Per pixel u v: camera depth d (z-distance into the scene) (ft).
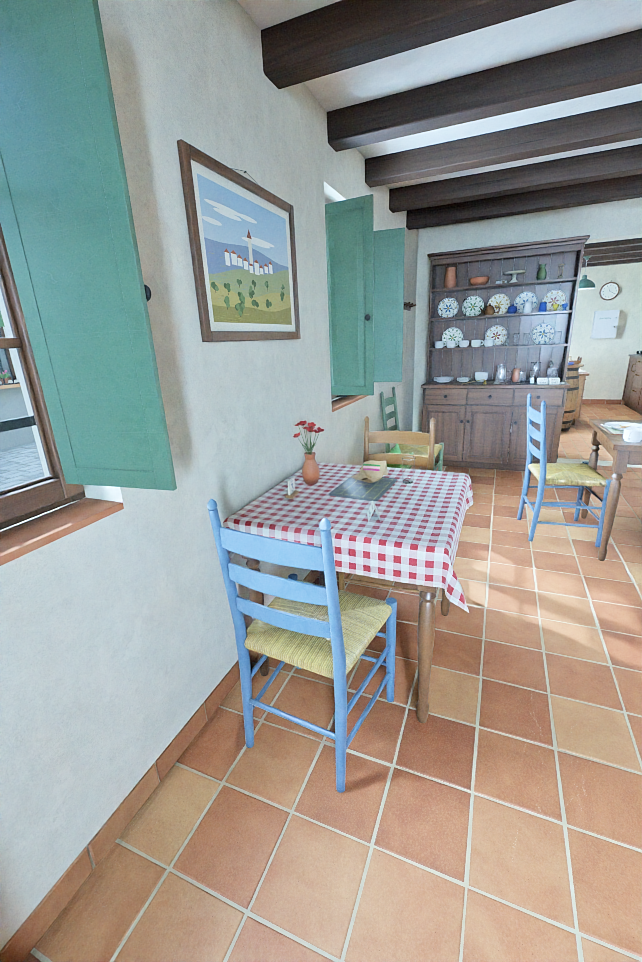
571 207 12.676
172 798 4.410
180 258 4.208
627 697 5.369
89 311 2.941
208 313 4.554
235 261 4.978
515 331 14.202
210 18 4.305
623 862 3.716
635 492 12.000
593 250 19.253
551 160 9.401
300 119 6.202
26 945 3.277
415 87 6.431
